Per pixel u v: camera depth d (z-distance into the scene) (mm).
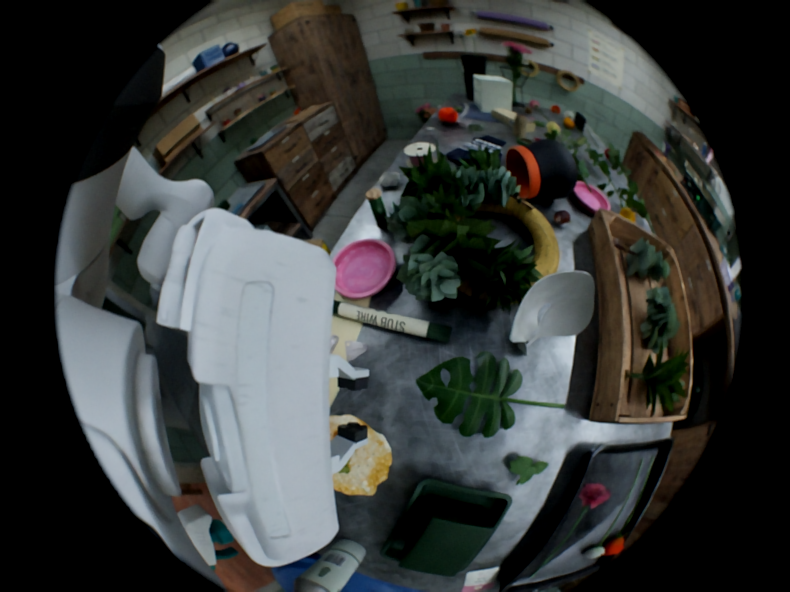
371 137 2156
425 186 357
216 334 61
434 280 275
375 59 1441
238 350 70
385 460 245
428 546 123
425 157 362
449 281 274
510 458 219
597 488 119
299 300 99
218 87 684
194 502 655
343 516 206
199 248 65
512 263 258
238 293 72
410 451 254
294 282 97
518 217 373
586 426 205
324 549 164
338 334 357
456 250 266
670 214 589
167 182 212
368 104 1848
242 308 75
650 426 139
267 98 1171
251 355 75
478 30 794
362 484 230
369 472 242
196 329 55
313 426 92
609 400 176
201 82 510
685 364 94
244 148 1256
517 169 423
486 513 162
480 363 289
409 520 193
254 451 63
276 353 84
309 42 801
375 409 291
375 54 1374
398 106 2008
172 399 1258
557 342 281
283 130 1175
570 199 410
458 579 102
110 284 436
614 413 152
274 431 73
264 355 81
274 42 727
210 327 59
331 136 1601
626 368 214
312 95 1361
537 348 286
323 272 114
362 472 244
